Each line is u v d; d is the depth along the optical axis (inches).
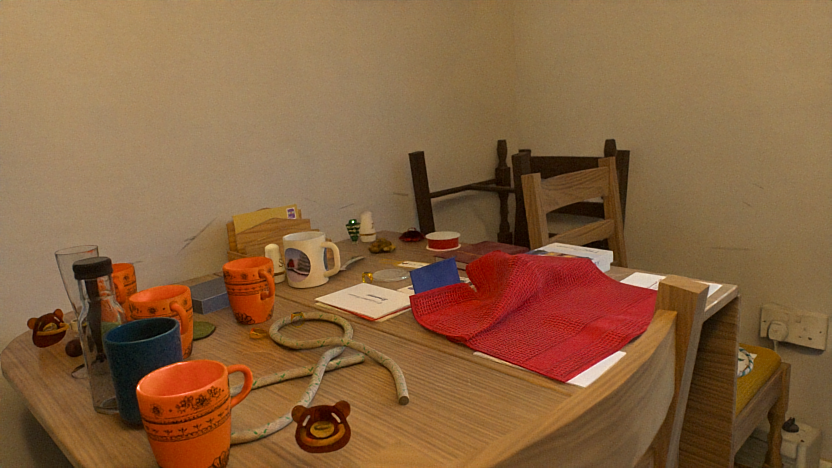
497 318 33.27
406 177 67.17
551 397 26.03
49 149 42.20
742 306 64.49
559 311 35.72
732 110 61.46
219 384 21.30
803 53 56.21
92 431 25.77
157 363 25.10
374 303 39.20
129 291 38.36
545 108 77.11
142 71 46.03
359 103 61.31
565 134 75.76
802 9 55.62
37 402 28.85
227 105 51.20
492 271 39.46
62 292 43.75
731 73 60.87
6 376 33.00
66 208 43.35
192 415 20.58
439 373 29.03
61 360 33.82
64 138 42.78
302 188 57.49
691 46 63.09
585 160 72.88
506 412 25.04
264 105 53.68
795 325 60.02
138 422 25.40
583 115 73.48
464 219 75.13
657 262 70.34
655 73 66.28
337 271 44.28
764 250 61.86
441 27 68.57
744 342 65.07
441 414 25.22
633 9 66.66
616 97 70.02
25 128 41.06
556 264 39.91
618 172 66.11
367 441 23.56
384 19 62.47
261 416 26.05
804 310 60.31
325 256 45.03
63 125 42.65
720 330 40.58
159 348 25.06
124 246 46.46
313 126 57.63
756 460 59.28
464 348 31.77
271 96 54.09
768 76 58.60
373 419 25.18
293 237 46.10
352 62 60.12
